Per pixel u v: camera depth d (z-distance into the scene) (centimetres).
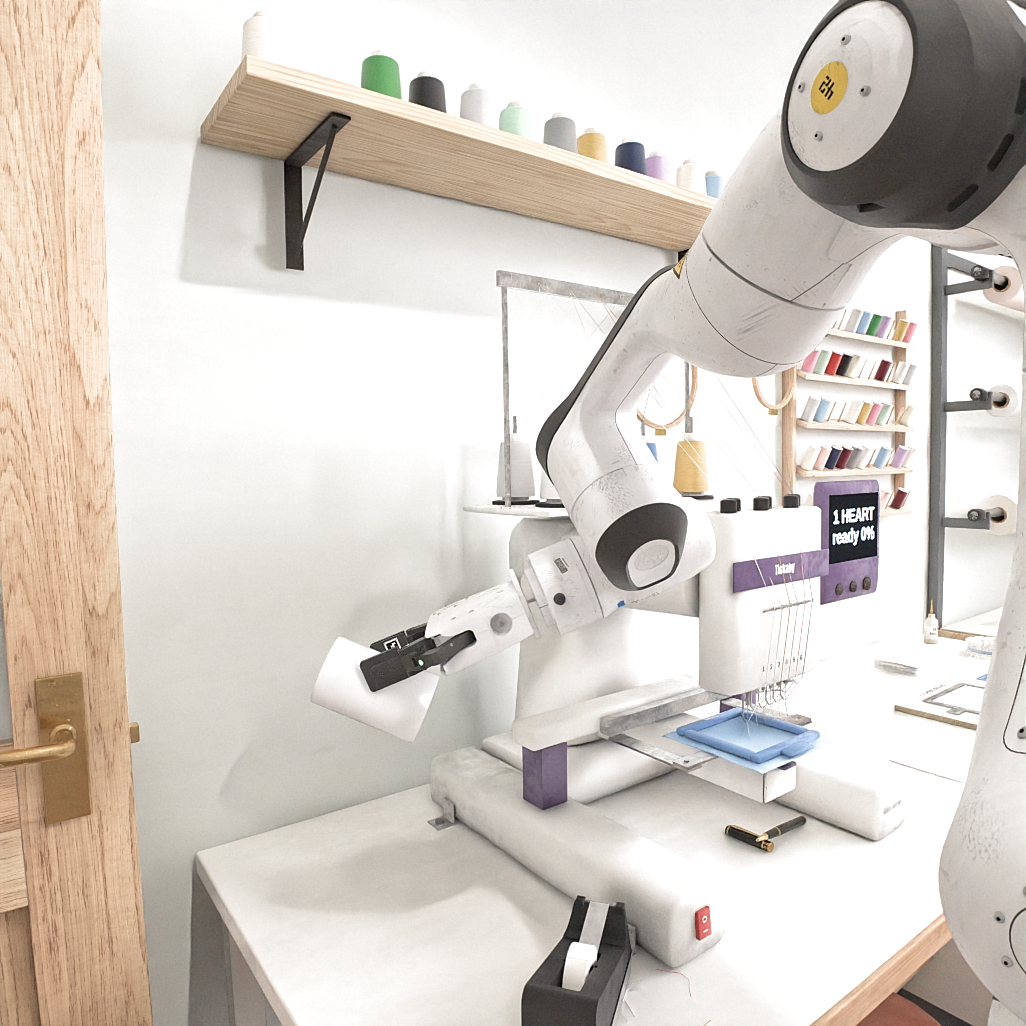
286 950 74.8
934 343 211.9
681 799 108.2
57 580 71.4
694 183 127.3
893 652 178.7
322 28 101.3
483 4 116.9
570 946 63.9
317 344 103.2
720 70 152.1
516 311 123.4
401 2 108.3
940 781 111.4
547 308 127.3
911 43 28.1
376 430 109.2
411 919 80.1
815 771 100.2
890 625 205.0
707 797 108.6
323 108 83.5
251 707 99.8
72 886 73.1
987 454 240.3
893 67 28.5
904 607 209.5
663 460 146.3
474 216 117.7
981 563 241.1
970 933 24.9
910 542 210.0
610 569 64.9
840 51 30.2
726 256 45.5
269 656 101.0
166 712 93.3
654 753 87.1
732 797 108.4
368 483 108.8
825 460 170.3
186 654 94.5
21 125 67.7
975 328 231.2
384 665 69.3
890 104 28.9
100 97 71.6
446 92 113.6
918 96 28.1
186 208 92.1
